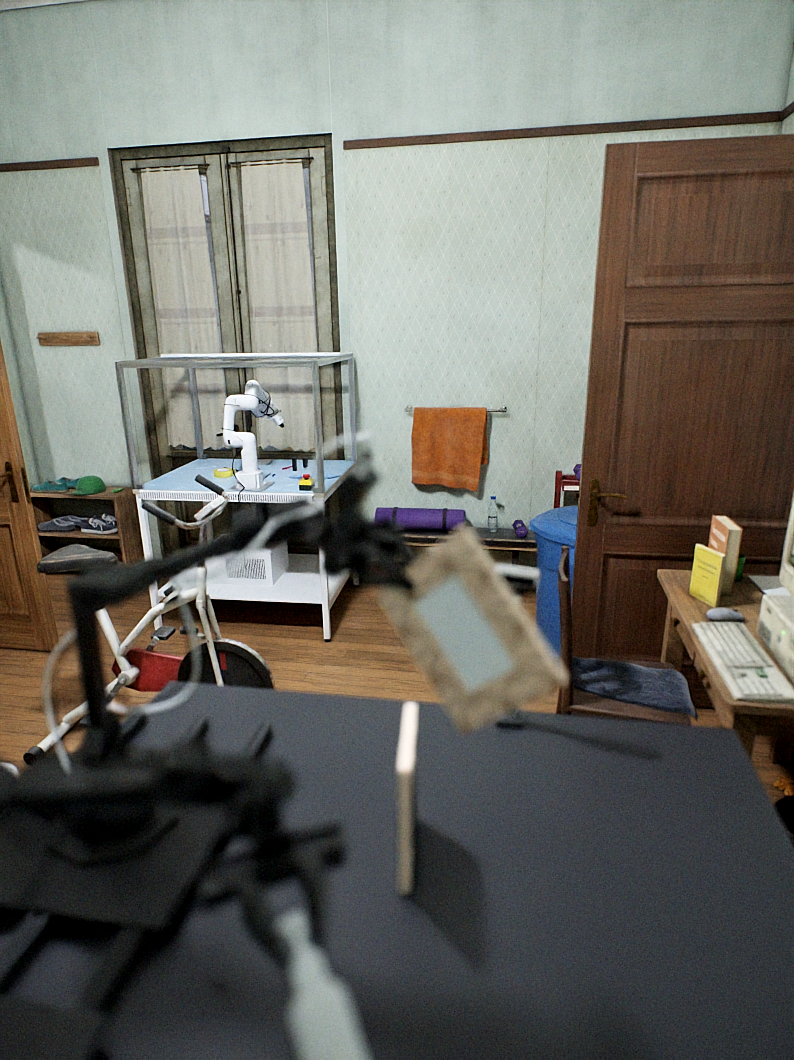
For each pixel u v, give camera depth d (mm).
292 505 962
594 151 3522
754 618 2153
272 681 2680
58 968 905
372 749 1360
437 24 3477
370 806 1199
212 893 634
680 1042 800
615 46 3365
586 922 962
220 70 3737
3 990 869
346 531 894
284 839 673
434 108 3599
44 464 4744
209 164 3946
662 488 2741
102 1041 811
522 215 3680
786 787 2486
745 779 1254
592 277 3712
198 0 3648
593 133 3494
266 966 903
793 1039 802
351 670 3402
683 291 2499
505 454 4110
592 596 2930
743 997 852
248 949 928
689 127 3412
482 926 958
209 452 4527
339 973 892
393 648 3625
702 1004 844
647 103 3414
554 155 3562
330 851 684
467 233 3761
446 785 1251
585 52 3396
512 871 1053
